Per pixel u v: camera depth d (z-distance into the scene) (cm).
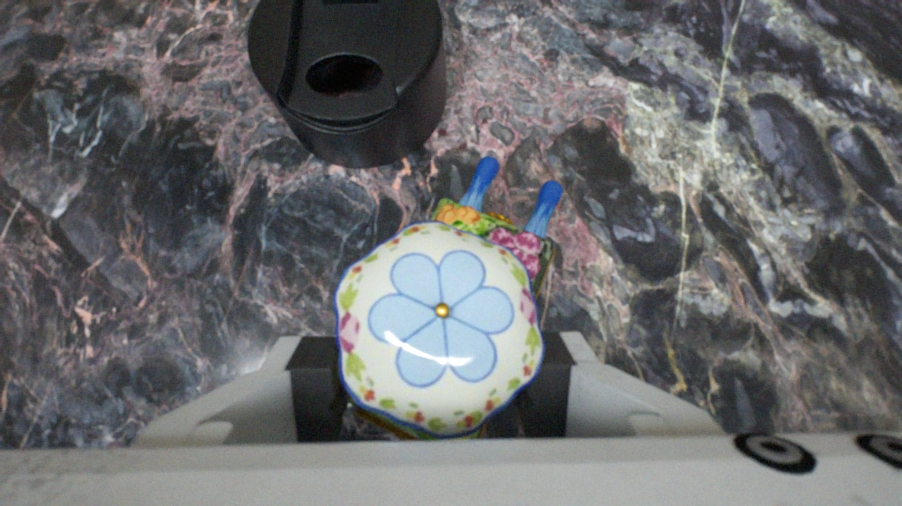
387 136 16.3
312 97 15.4
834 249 16.4
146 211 18.1
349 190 17.9
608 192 17.4
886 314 15.7
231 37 20.3
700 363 15.5
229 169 18.4
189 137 18.9
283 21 15.5
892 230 16.5
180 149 18.8
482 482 5.2
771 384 15.2
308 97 15.4
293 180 18.2
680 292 16.2
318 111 15.2
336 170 18.2
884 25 18.9
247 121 19.0
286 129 18.8
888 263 16.2
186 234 17.7
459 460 5.6
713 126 18.0
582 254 16.8
